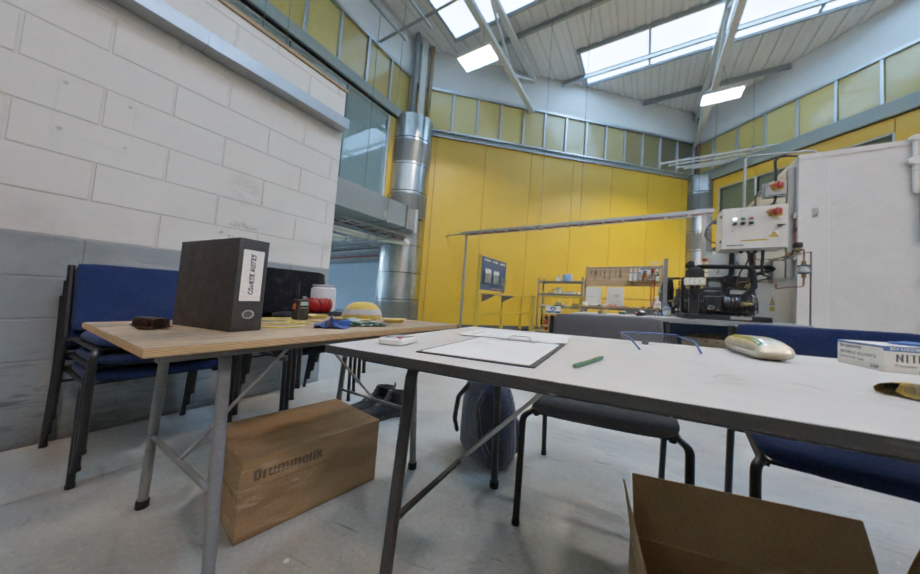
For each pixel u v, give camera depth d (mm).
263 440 915
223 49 1639
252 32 1843
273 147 1969
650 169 8479
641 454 1363
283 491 869
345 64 5186
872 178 2034
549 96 7860
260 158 1906
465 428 1312
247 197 1852
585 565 769
